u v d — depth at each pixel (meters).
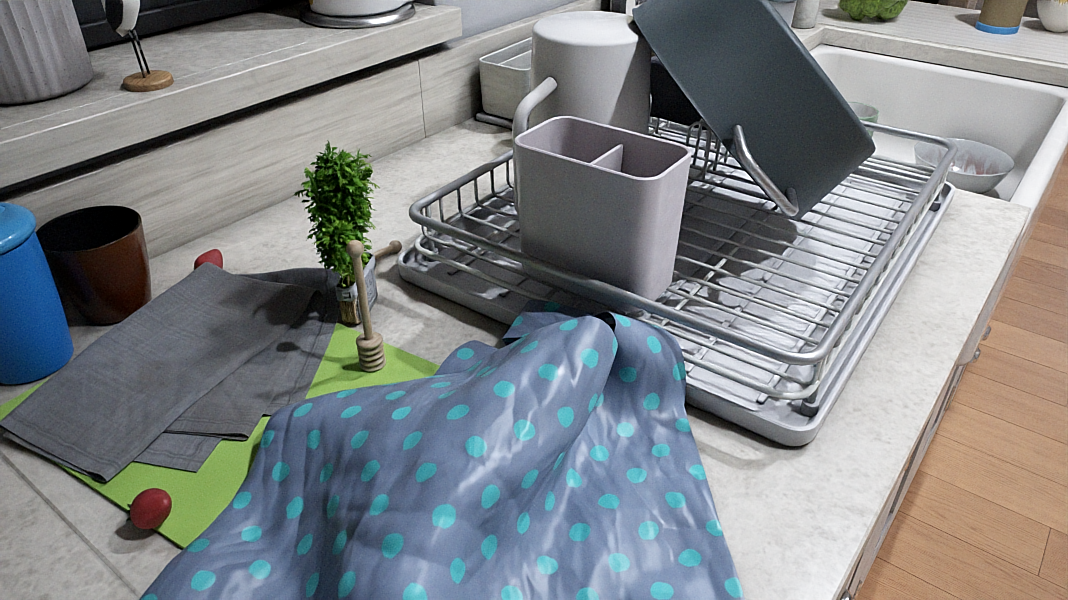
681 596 0.423
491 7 1.019
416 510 0.397
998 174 1.199
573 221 0.569
